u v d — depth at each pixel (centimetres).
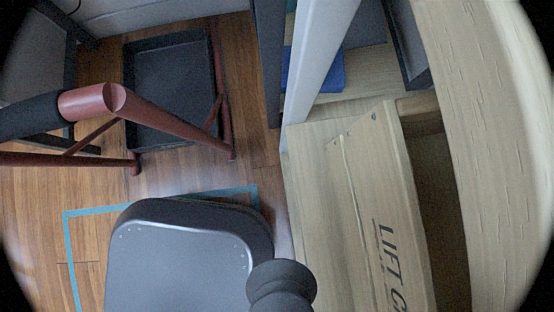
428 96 17.0
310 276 8.2
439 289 34.9
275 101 57.9
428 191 36.7
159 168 84.1
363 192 24.2
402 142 16.5
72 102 19.5
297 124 39.1
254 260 56.0
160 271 55.2
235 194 83.2
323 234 37.2
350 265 34.3
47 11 62.5
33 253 80.0
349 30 69.8
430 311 15.2
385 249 20.9
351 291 36.1
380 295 23.8
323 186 38.0
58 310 77.5
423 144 37.5
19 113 19.0
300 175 38.2
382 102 17.0
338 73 65.4
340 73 65.4
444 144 37.6
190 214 60.4
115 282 54.7
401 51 78.0
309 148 38.7
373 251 24.1
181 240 56.1
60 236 81.0
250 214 64.6
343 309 35.8
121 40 84.1
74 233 81.2
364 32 70.3
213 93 78.6
